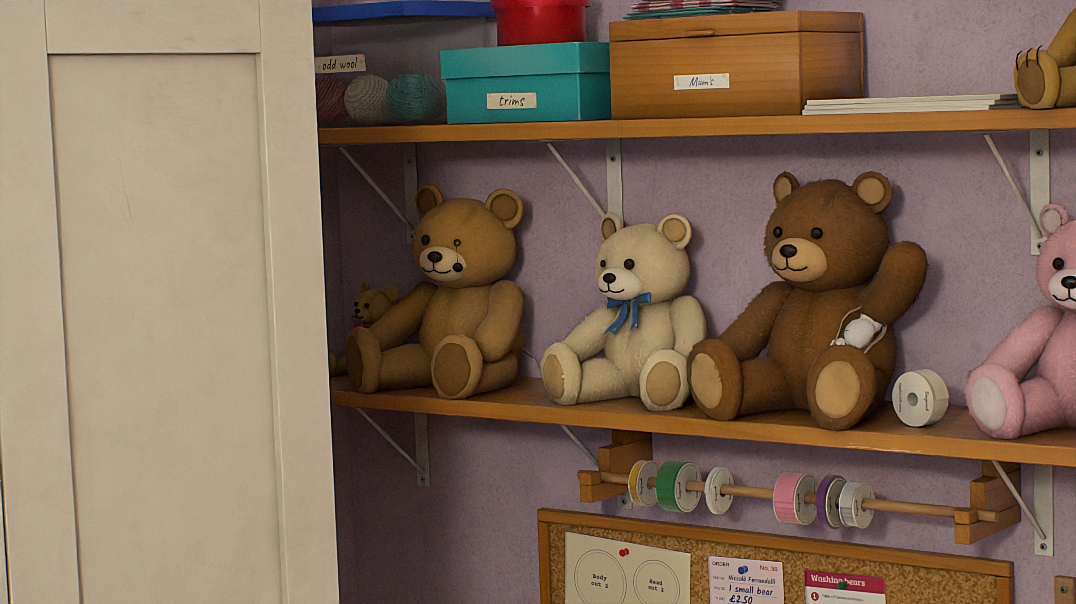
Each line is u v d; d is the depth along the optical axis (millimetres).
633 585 2531
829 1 2299
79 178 1683
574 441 2449
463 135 2381
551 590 2612
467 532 2702
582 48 2293
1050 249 2050
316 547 1918
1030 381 2060
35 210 1637
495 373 2472
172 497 1778
